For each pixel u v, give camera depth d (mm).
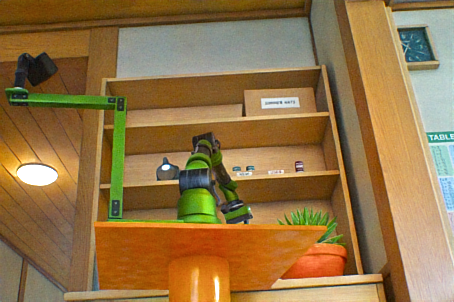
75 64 2823
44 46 2811
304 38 2791
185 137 2339
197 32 2831
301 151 2442
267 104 2306
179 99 2514
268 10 2855
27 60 1520
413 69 2660
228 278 1310
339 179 2123
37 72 1539
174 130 2282
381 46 1918
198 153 1551
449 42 2753
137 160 2442
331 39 2353
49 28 2839
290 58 2730
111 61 2738
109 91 2412
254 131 2326
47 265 6600
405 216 1601
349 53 2000
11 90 1433
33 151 4076
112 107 1492
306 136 2389
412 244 1559
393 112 1781
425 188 1644
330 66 2409
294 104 2307
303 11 2845
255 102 2311
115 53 2762
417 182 1655
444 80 2638
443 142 2467
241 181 2120
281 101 2314
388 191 1643
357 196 2058
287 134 2364
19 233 5584
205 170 1432
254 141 2404
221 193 2213
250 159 2429
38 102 1452
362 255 2034
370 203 1878
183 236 1161
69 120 3717
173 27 2853
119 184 1364
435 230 1577
